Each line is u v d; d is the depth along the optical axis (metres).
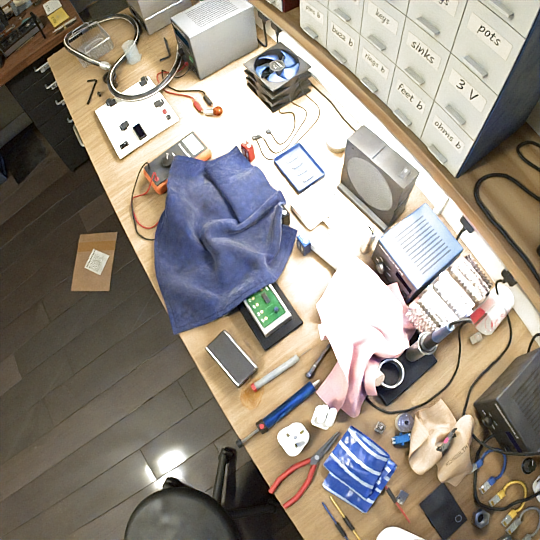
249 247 0.805
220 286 0.780
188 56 0.954
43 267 1.828
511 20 0.260
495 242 0.432
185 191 0.847
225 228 0.805
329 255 0.772
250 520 1.395
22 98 1.469
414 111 0.455
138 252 0.840
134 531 0.913
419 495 0.636
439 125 0.427
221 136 0.923
